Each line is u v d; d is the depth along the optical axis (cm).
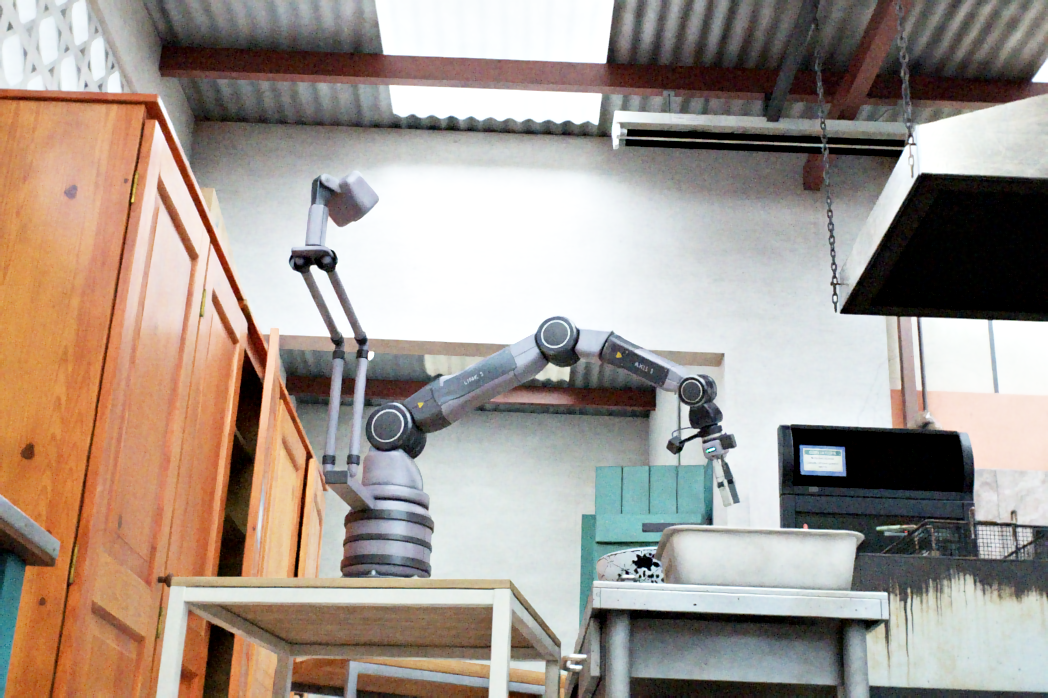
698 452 582.5
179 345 316.1
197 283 325.2
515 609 224.5
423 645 274.4
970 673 244.4
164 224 295.0
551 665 268.5
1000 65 489.7
